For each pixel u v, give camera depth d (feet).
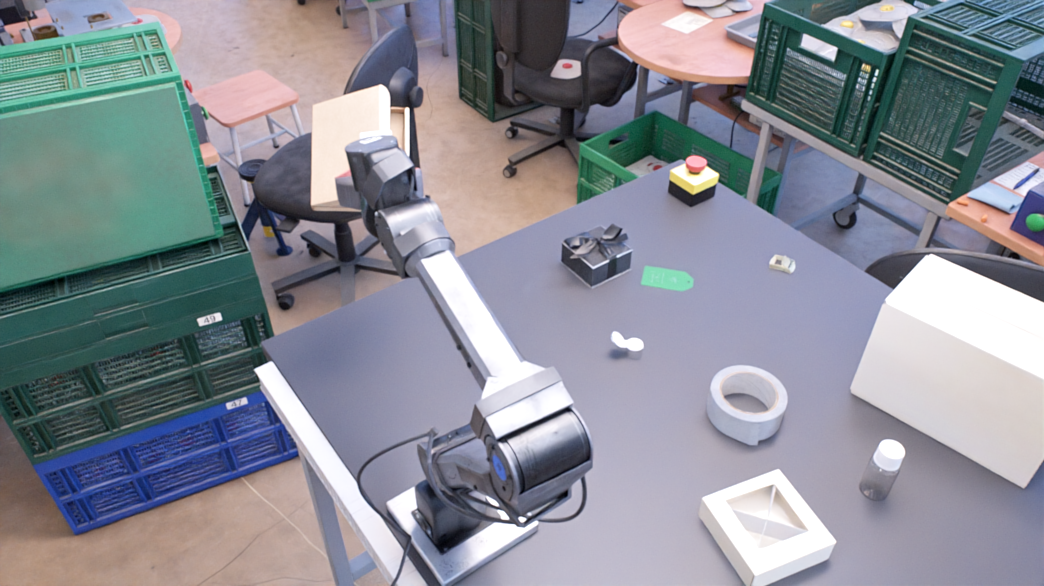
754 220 5.312
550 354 4.405
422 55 13.957
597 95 10.053
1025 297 3.819
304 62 13.764
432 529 3.420
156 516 7.148
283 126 11.147
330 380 4.266
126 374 6.276
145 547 6.920
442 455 3.138
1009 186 6.630
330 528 5.516
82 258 5.831
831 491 3.747
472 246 10.003
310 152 8.586
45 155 5.304
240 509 7.200
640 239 5.163
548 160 11.462
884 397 4.060
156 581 6.687
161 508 7.209
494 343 2.544
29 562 6.817
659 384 4.242
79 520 6.989
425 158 11.505
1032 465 3.668
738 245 5.116
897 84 6.769
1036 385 3.474
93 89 5.241
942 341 3.685
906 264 5.294
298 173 8.285
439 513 3.343
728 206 5.430
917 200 6.901
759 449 3.927
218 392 6.780
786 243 5.130
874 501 3.706
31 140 5.212
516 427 2.394
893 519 3.636
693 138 10.186
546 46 9.494
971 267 5.105
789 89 7.631
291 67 13.626
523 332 4.533
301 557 6.848
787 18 7.321
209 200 6.039
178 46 9.040
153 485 7.113
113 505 7.002
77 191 5.533
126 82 5.319
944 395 3.813
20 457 7.627
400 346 4.453
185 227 6.044
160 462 6.948
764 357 4.386
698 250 5.078
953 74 6.324
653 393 4.195
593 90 10.063
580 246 4.860
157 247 6.039
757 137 11.919
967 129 7.624
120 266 6.137
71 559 6.837
